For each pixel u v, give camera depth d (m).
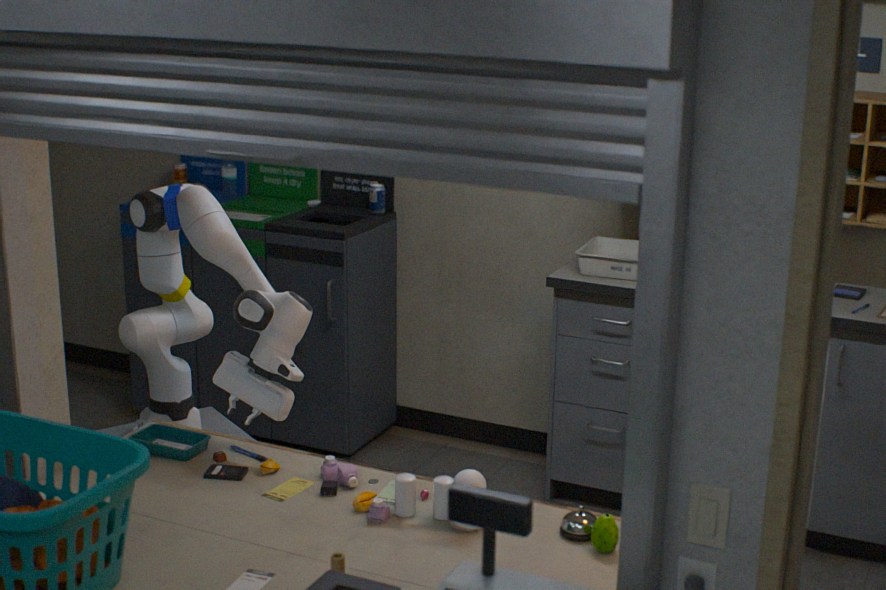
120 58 2.251
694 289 2.002
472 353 5.269
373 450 5.263
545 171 1.978
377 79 2.051
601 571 2.456
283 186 5.393
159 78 2.232
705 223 1.964
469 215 5.094
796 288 1.921
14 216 2.596
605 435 4.644
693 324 2.019
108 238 5.899
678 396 2.065
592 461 4.697
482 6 1.832
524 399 5.230
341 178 5.265
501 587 1.976
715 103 1.904
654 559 2.112
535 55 1.820
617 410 4.595
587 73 1.914
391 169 2.068
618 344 4.522
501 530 1.968
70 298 6.104
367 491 2.698
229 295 5.141
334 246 4.868
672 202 1.891
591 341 4.560
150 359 3.174
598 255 4.499
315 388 5.096
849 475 4.303
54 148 5.882
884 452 4.229
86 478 2.416
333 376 5.043
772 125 1.878
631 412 2.017
